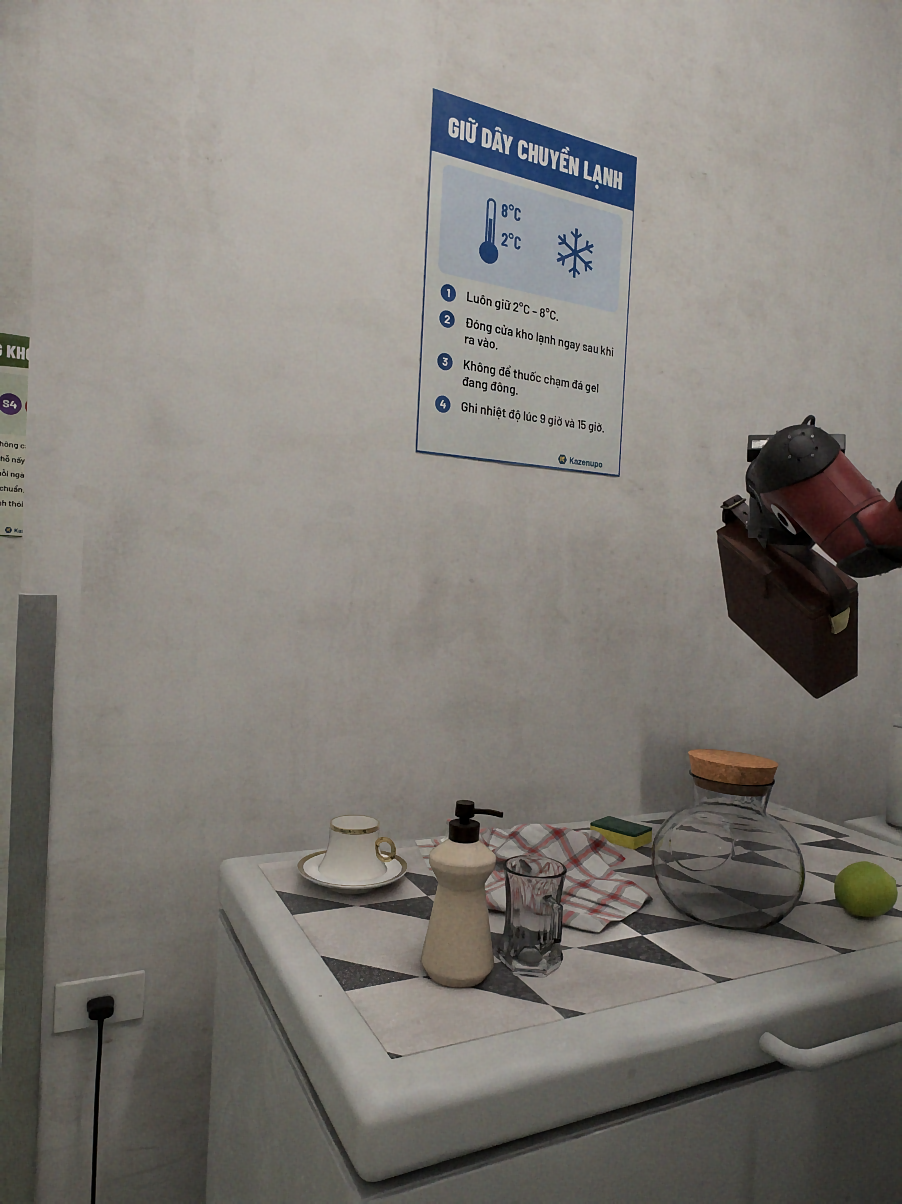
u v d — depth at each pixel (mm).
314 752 1307
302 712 1296
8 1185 1131
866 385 1835
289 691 1285
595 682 1543
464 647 1418
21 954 1125
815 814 1824
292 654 1284
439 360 1371
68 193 1118
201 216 1196
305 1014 759
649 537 1585
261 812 1274
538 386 1458
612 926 967
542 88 1437
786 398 1729
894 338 1869
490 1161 675
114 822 1180
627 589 1567
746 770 963
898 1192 907
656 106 1547
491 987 809
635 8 1516
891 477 1886
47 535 1126
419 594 1376
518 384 1439
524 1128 679
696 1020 771
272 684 1273
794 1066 765
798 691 1783
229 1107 1016
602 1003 788
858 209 1799
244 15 1210
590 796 1550
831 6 1736
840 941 956
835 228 1770
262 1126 873
